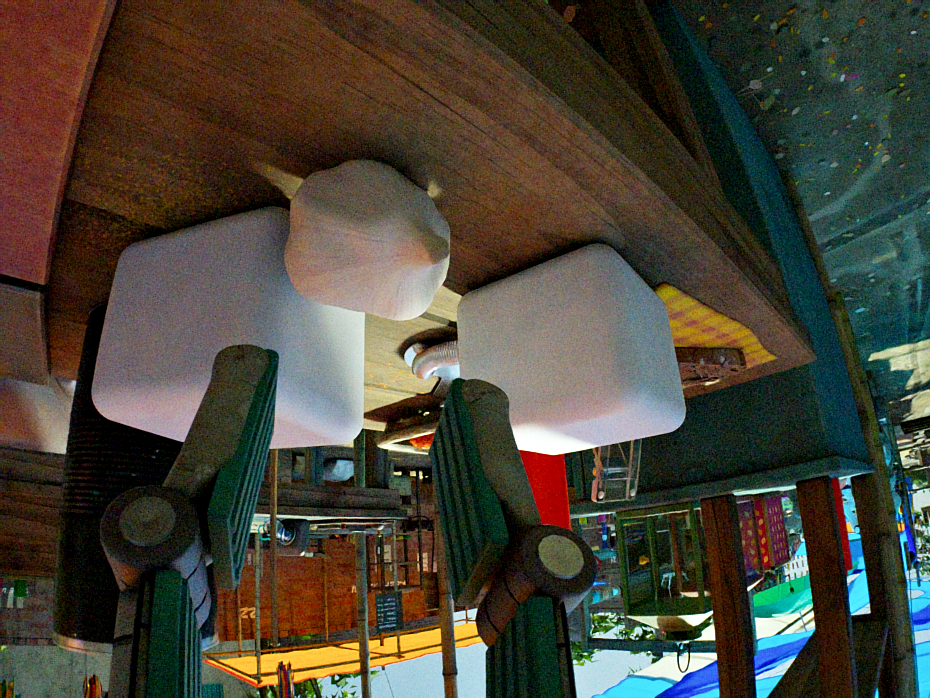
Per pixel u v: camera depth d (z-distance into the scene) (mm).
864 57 912
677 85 590
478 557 85
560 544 83
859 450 854
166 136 162
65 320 291
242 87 148
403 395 497
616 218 235
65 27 99
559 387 233
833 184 1377
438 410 522
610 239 253
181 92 145
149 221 207
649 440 700
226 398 89
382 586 5558
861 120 1106
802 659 769
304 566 6416
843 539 692
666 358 268
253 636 5601
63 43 103
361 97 159
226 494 73
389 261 168
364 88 155
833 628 462
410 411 559
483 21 146
